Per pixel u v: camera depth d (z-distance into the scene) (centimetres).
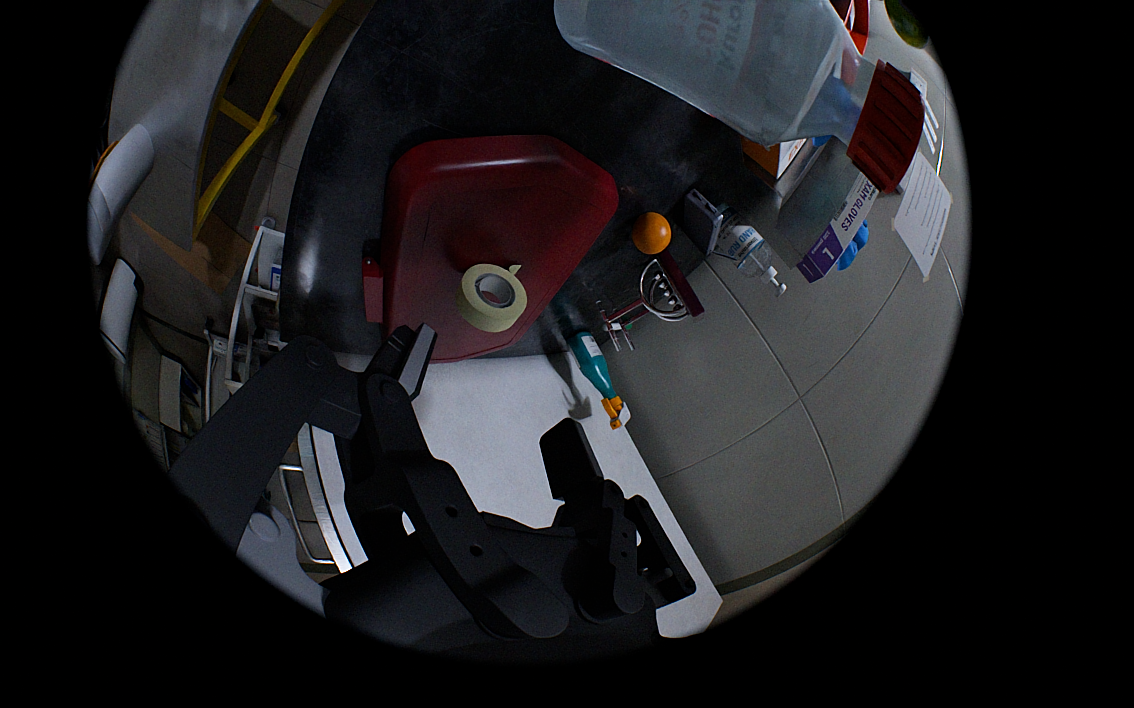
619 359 70.1
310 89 65.6
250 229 82.9
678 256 49.7
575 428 9.9
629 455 47.1
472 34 13.1
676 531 29.4
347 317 25.2
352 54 11.0
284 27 46.2
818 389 29.2
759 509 22.6
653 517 5.6
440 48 13.0
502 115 17.6
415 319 24.6
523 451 35.8
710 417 46.8
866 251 28.6
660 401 57.6
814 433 24.3
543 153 18.2
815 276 30.4
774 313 44.9
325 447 18.4
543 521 25.3
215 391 80.1
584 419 50.0
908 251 16.5
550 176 19.1
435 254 19.7
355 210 17.7
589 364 50.4
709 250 36.4
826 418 23.7
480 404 39.0
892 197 22.5
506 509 25.0
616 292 48.1
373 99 13.3
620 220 31.9
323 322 24.2
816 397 28.7
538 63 15.8
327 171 14.8
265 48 46.6
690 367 55.8
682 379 56.0
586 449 8.7
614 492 6.4
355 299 23.9
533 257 25.4
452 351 33.3
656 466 49.7
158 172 11.5
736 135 26.2
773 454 30.0
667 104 22.0
